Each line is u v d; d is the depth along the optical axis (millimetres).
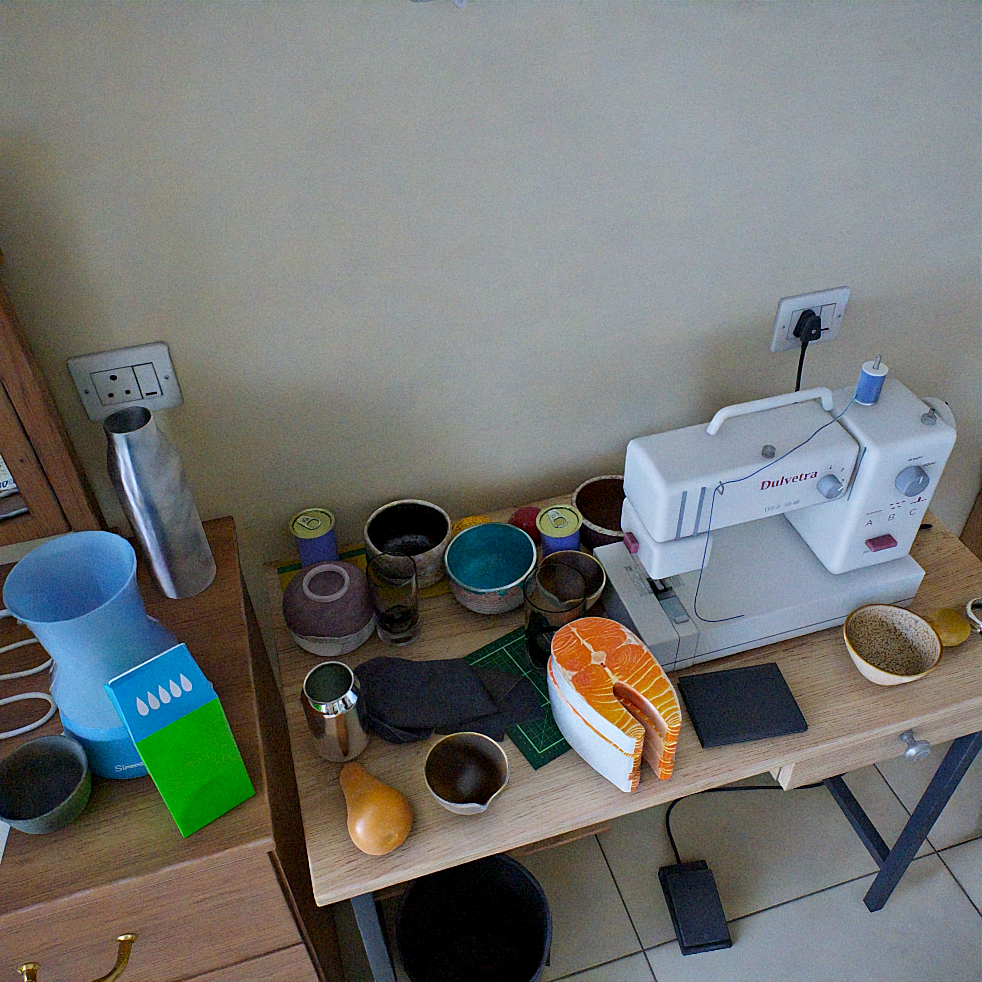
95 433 1061
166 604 1077
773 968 1540
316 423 1142
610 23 928
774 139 1070
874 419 1016
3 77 805
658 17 938
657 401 1288
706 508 974
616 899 1637
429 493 1275
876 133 1105
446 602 1196
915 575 1113
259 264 985
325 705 949
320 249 994
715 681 1069
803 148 1089
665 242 1118
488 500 1317
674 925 1586
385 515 1227
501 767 949
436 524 1237
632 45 949
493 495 1314
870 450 983
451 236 1030
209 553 1086
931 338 1367
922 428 1001
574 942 1583
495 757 959
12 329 851
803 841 1707
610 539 1178
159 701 756
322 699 1031
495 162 988
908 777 1800
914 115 1104
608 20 925
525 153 991
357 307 1053
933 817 1382
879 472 997
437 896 1481
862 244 1211
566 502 1337
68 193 882
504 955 1567
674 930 1593
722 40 973
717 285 1185
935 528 1270
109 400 1029
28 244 902
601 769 990
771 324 1256
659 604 1090
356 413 1150
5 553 1133
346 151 934
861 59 1035
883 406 1033
